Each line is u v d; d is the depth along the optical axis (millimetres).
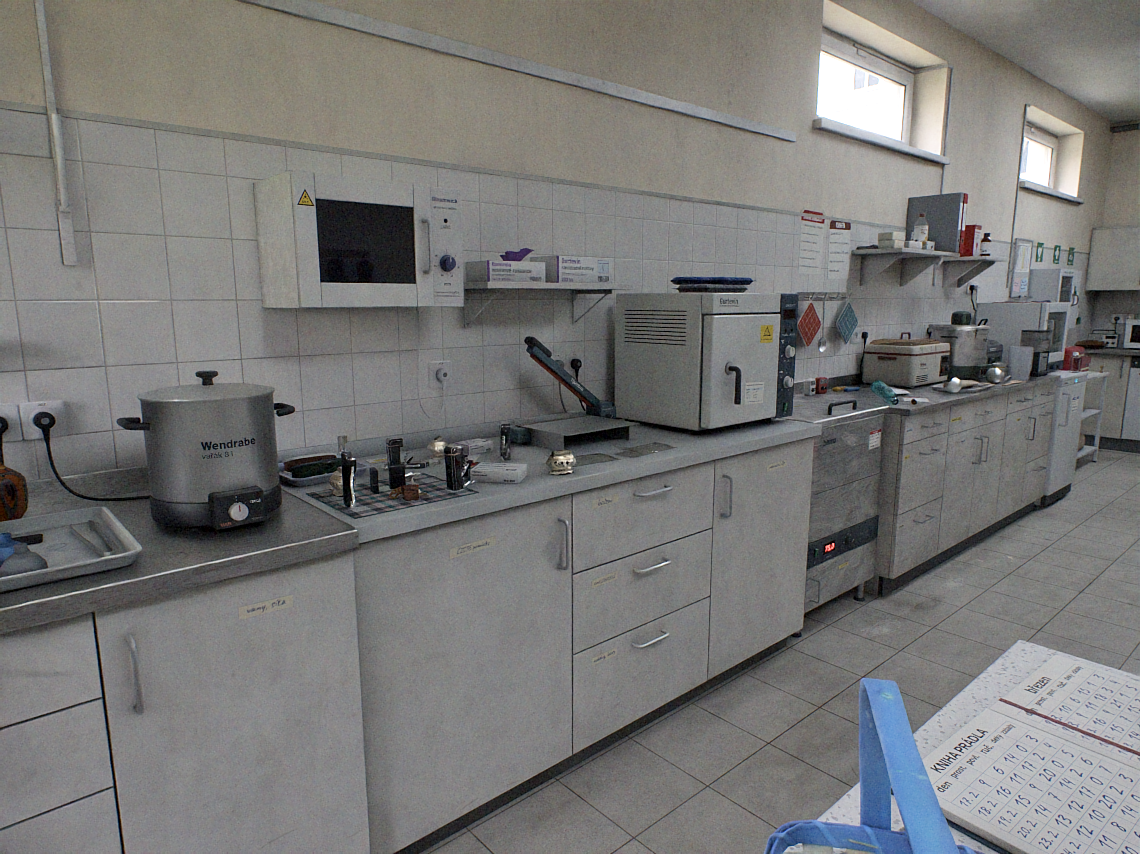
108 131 1611
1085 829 634
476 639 1733
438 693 1679
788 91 3263
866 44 3963
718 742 2236
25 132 1517
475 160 2240
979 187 4800
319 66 1894
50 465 1621
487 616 1746
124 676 1219
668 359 2449
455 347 2281
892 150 4014
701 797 1989
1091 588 3414
